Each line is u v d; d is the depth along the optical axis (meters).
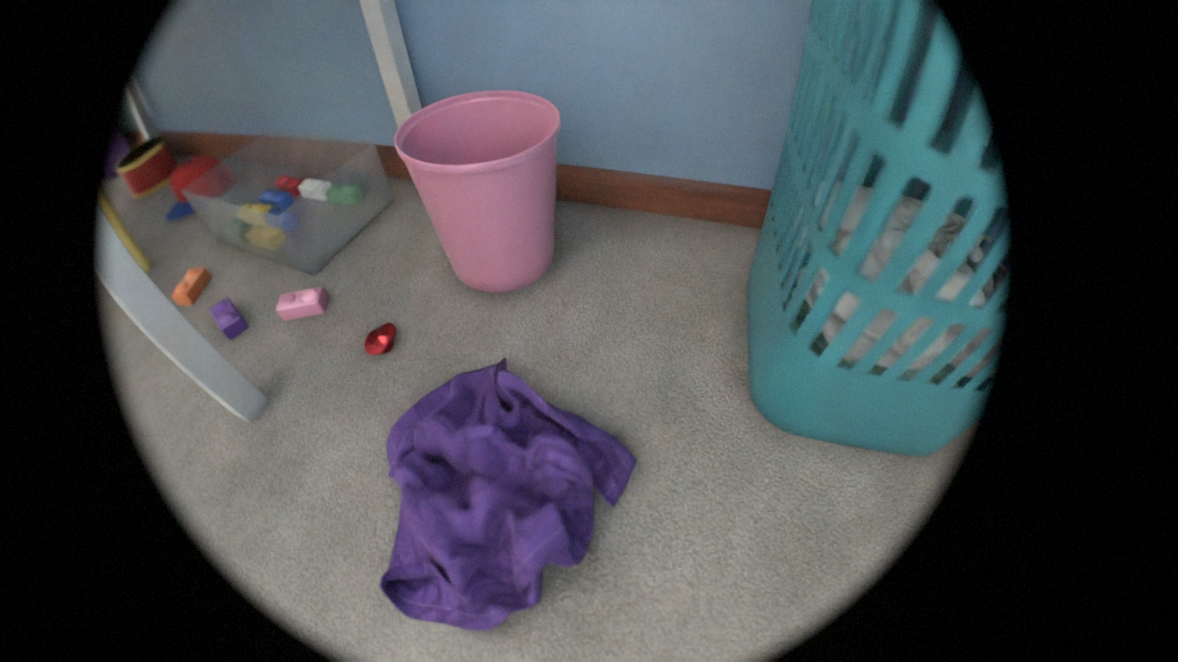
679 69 0.591
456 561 0.321
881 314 0.364
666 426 0.474
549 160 0.533
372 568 0.377
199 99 0.985
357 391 0.533
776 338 0.408
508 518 0.358
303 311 0.626
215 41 0.826
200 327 0.629
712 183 0.697
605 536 0.393
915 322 0.357
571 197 0.810
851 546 0.354
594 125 0.698
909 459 0.407
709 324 0.578
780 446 0.443
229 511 0.413
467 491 0.397
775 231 0.477
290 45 0.776
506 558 0.359
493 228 0.543
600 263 0.683
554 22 0.601
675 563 0.369
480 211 0.518
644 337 0.569
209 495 0.425
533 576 0.301
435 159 0.638
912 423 0.363
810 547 0.362
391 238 0.769
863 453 0.423
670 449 0.454
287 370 0.561
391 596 0.343
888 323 0.357
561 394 0.514
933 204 0.212
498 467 0.406
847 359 0.360
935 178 0.203
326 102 0.854
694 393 0.502
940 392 0.317
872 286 0.272
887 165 0.226
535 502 0.401
